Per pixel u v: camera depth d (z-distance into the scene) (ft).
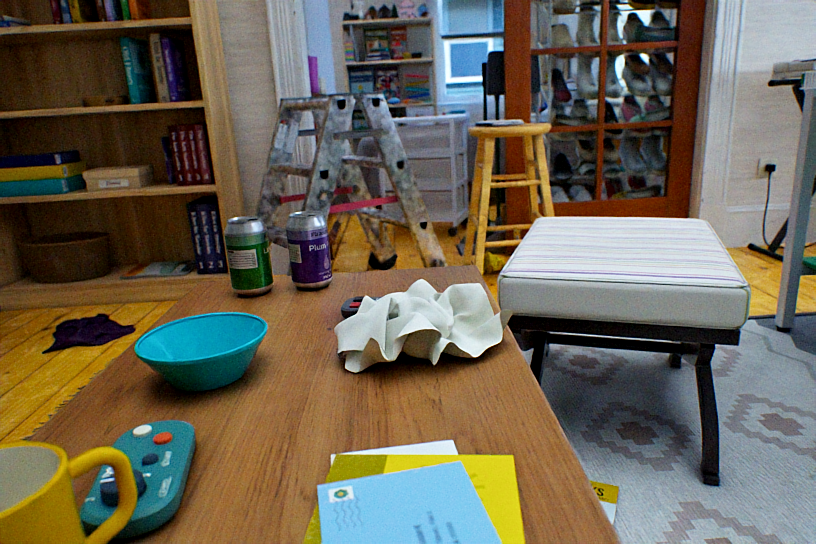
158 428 1.676
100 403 1.999
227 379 2.044
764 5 8.038
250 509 1.422
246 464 1.605
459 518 1.325
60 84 7.976
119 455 1.214
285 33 7.917
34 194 7.530
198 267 7.925
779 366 5.074
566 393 4.821
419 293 2.605
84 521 1.321
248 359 2.070
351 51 19.501
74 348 6.425
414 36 20.482
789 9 8.062
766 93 8.371
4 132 8.109
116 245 8.627
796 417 4.293
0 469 1.153
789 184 8.755
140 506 1.343
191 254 8.698
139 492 1.373
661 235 4.311
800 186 5.349
